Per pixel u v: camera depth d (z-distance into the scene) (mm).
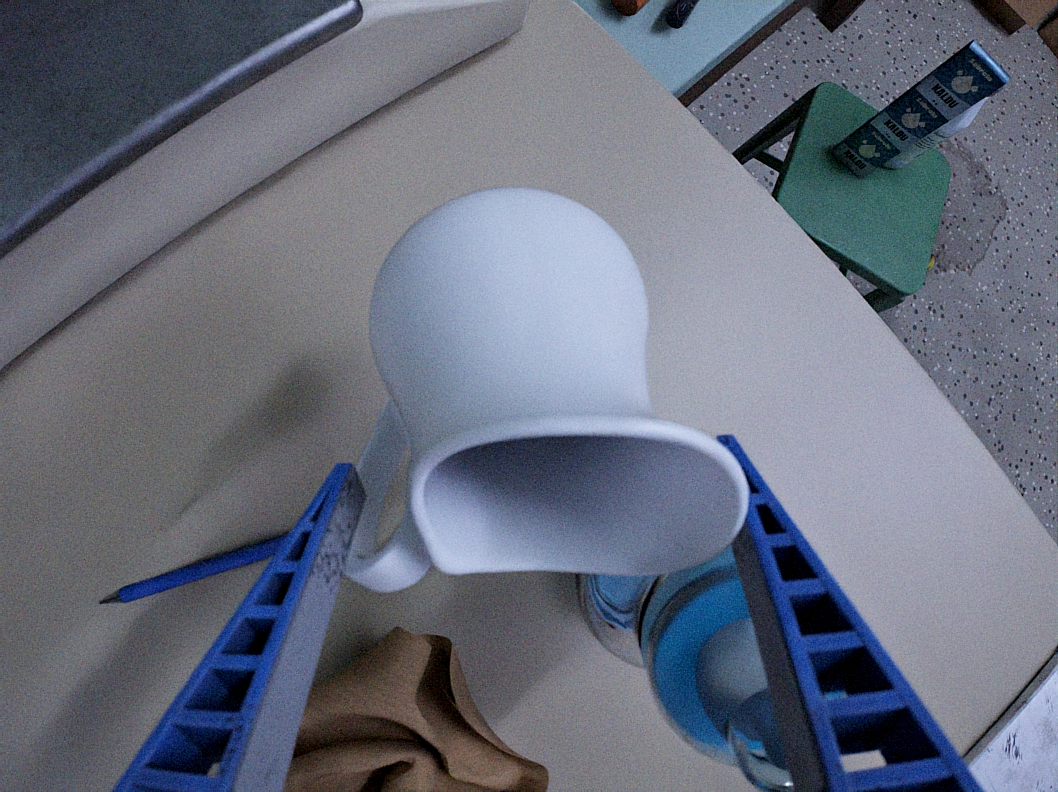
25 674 262
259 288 303
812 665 96
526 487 168
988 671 335
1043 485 1387
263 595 120
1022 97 1536
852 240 866
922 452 344
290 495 293
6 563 268
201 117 224
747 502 114
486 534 149
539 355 122
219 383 294
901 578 333
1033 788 321
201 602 281
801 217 858
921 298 1389
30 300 239
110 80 198
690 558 130
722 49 473
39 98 193
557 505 160
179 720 95
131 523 280
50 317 261
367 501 171
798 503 329
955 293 1407
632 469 149
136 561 278
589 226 156
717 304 336
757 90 1391
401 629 255
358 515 151
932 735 78
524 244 144
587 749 298
